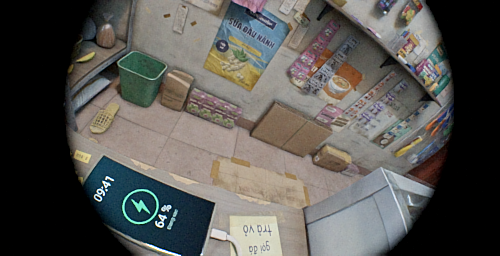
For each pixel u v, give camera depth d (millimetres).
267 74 1127
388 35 929
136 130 965
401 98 1202
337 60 1024
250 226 219
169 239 158
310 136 1381
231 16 911
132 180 178
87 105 883
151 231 154
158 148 965
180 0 862
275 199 1116
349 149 1587
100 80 938
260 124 1326
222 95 1245
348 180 1665
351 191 218
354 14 875
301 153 1521
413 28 885
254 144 1377
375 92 1165
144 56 1047
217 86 1198
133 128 962
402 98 1202
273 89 1198
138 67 1088
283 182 1250
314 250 227
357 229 188
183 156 1013
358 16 880
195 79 1169
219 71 1122
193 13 905
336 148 1581
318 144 1437
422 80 1028
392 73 1064
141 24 938
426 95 1161
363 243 172
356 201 205
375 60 1032
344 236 199
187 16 915
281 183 1234
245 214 228
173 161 960
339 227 212
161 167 901
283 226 241
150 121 1055
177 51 1045
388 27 900
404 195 199
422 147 1547
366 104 1251
